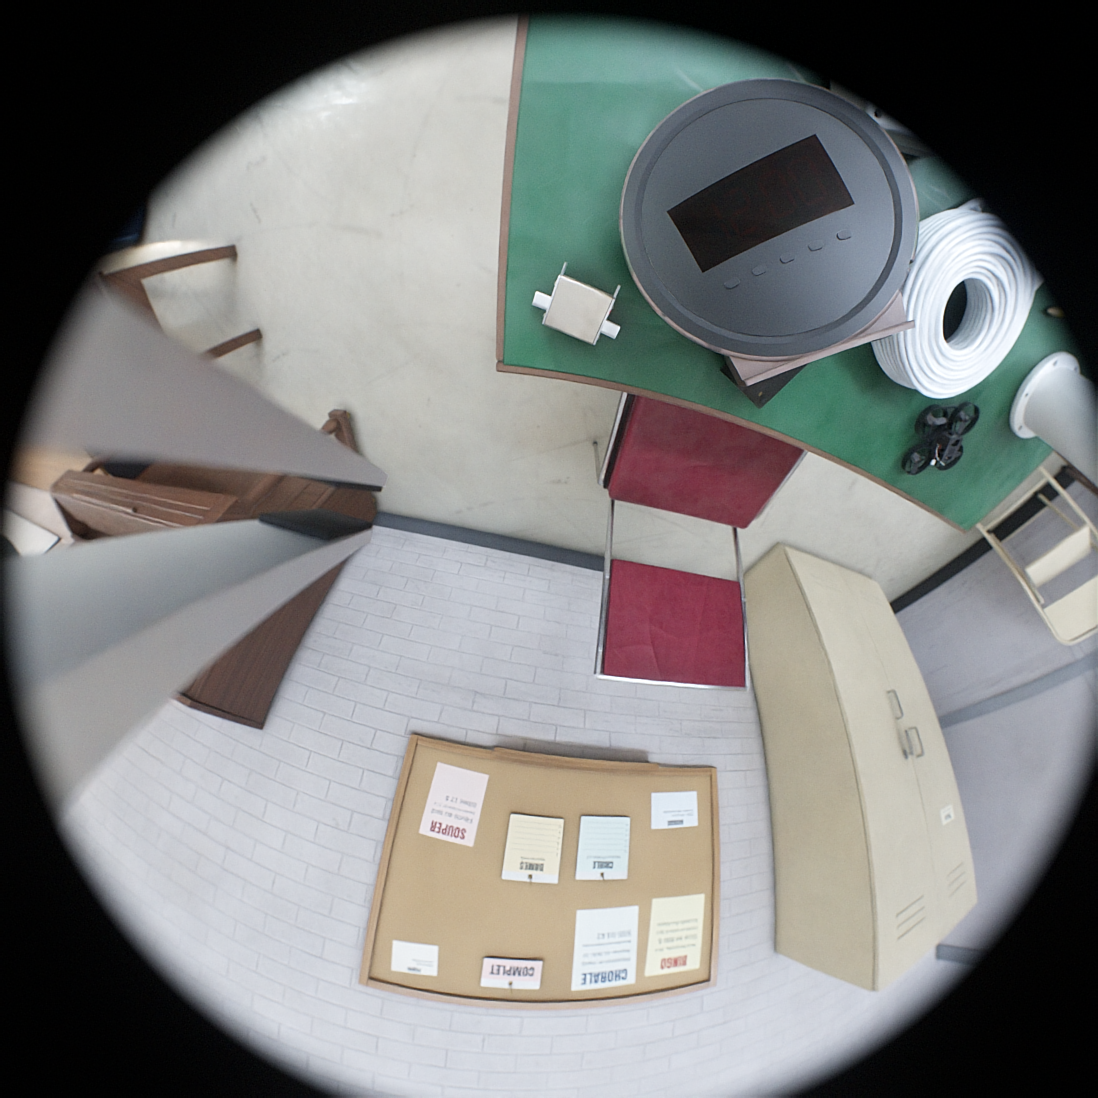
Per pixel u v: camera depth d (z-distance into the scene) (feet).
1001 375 0.437
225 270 1.539
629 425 1.851
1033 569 1.747
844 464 0.961
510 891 2.239
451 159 1.225
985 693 2.734
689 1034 1.369
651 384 0.885
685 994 1.691
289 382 2.813
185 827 1.554
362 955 1.496
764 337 0.431
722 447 1.834
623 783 3.117
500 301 0.715
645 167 0.310
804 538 4.187
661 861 2.624
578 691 3.735
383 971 1.467
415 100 0.784
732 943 2.065
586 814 2.848
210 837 1.631
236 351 2.340
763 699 3.960
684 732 3.651
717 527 4.305
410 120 0.912
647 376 0.866
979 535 3.167
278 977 1.083
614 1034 1.391
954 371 0.438
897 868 1.537
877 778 2.145
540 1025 1.412
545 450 3.624
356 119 0.806
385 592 3.936
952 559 3.788
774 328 0.412
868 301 0.296
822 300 0.339
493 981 1.625
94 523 1.649
